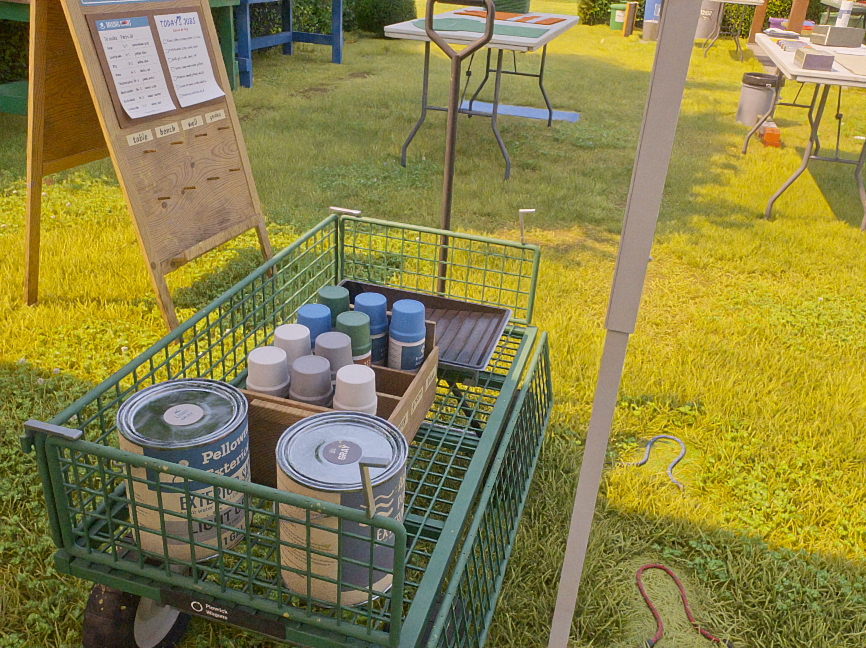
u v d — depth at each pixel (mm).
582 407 2072
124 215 3117
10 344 2227
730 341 2550
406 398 1235
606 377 854
